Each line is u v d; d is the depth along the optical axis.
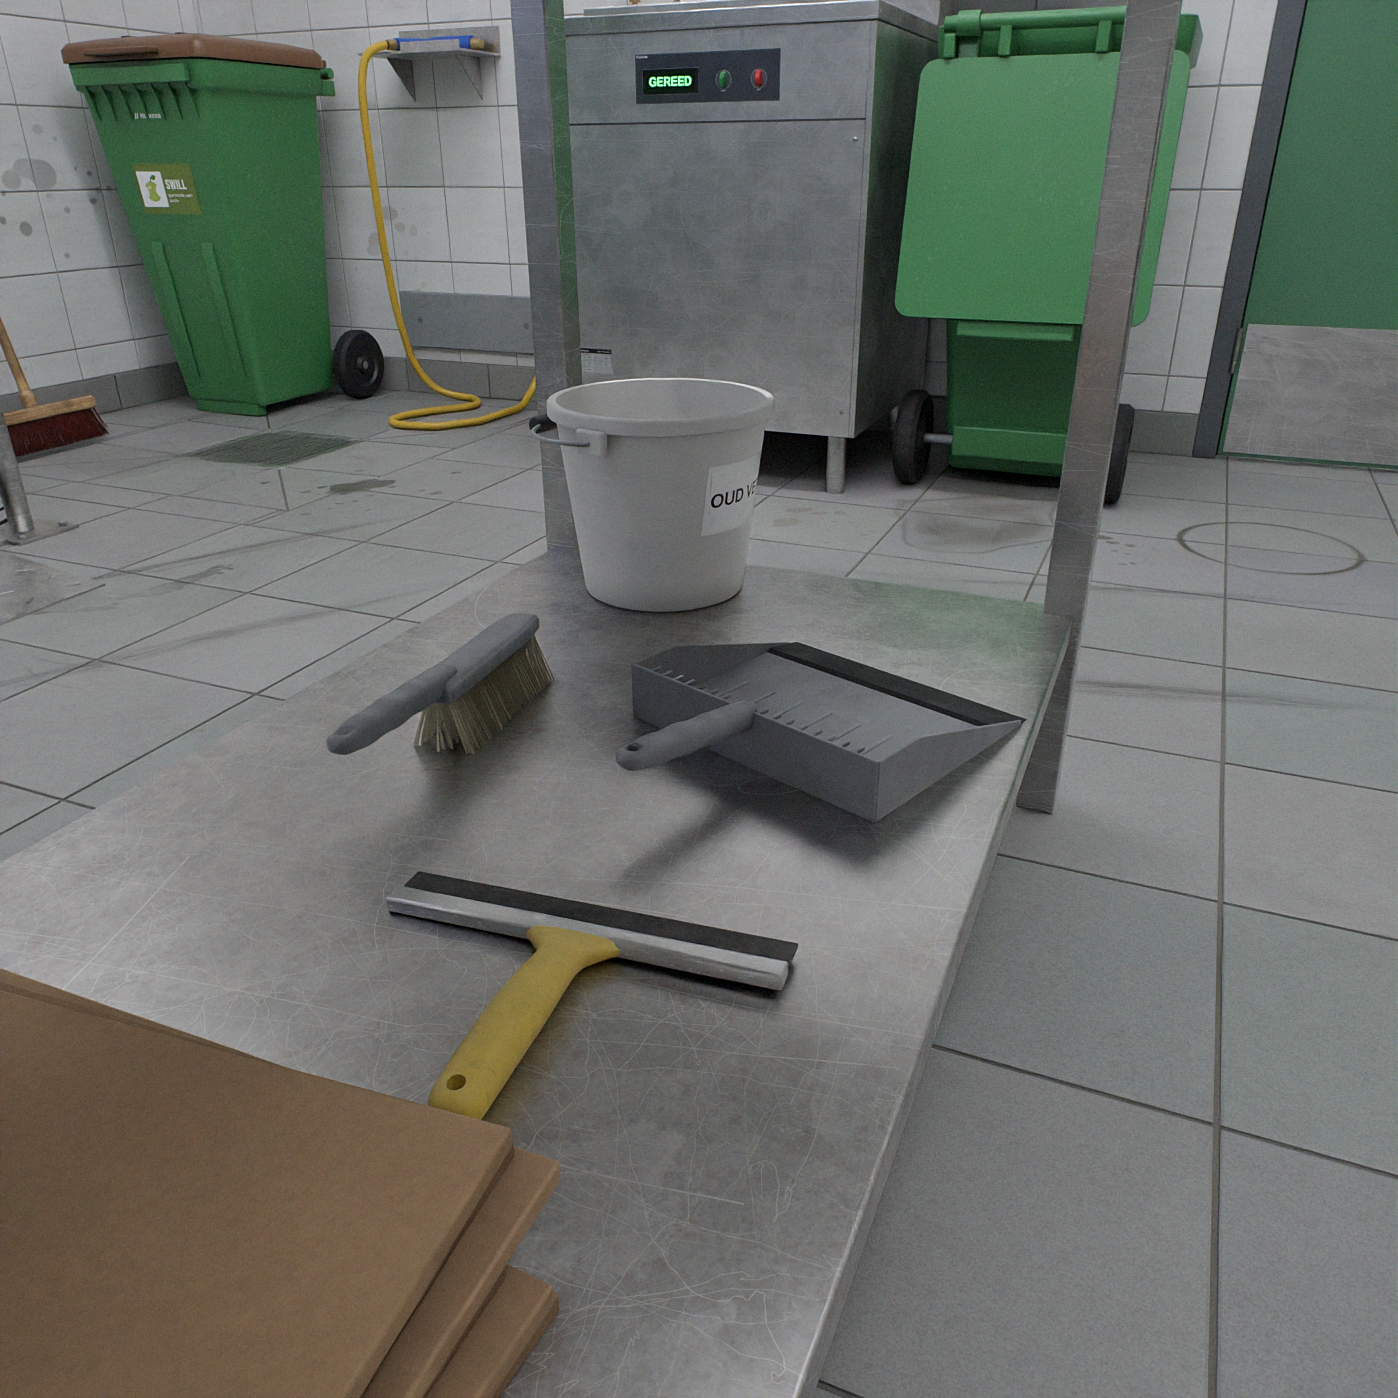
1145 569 1.937
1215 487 2.420
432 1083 0.554
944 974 0.627
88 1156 0.432
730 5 2.085
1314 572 1.919
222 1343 0.363
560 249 1.179
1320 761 1.316
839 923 0.669
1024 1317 0.685
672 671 0.938
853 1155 0.512
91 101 2.828
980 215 2.097
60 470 2.610
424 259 3.283
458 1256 0.416
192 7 3.245
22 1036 0.492
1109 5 2.379
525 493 2.404
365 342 3.329
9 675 1.557
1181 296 2.547
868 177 2.076
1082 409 1.032
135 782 1.286
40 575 1.891
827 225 2.139
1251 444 2.611
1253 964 0.985
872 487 2.434
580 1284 0.454
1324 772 1.293
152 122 2.800
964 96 2.063
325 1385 0.350
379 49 2.854
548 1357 0.426
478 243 3.193
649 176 2.238
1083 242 2.039
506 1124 0.530
